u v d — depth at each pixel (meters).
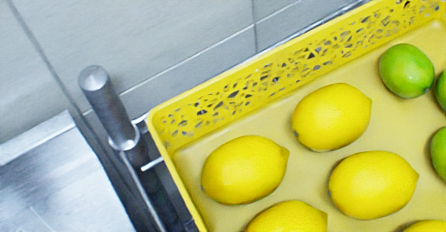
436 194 0.571
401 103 0.616
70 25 0.519
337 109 0.553
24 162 0.570
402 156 0.590
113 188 0.644
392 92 0.623
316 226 0.516
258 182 0.535
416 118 0.608
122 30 0.561
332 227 0.561
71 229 0.625
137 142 0.612
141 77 0.635
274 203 0.575
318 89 0.576
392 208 0.530
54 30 0.513
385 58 0.601
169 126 0.562
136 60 0.608
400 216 0.563
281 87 0.609
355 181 0.523
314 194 0.577
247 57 0.719
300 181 0.583
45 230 0.626
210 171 0.538
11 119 0.572
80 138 0.590
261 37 0.702
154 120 0.537
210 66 0.691
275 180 0.545
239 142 0.548
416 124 0.605
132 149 0.612
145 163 0.661
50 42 0.522
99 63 0.580
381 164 0.529
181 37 0.619
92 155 0.626
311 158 0.594
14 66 0.520
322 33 0.569
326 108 0.553
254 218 0.569
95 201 0.638
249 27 0.673
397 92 0.597
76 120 0.632
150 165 0.605
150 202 0.584
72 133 0.576
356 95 0.568
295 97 0.625
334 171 0.543
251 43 0.700
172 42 0.617
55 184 0.631
